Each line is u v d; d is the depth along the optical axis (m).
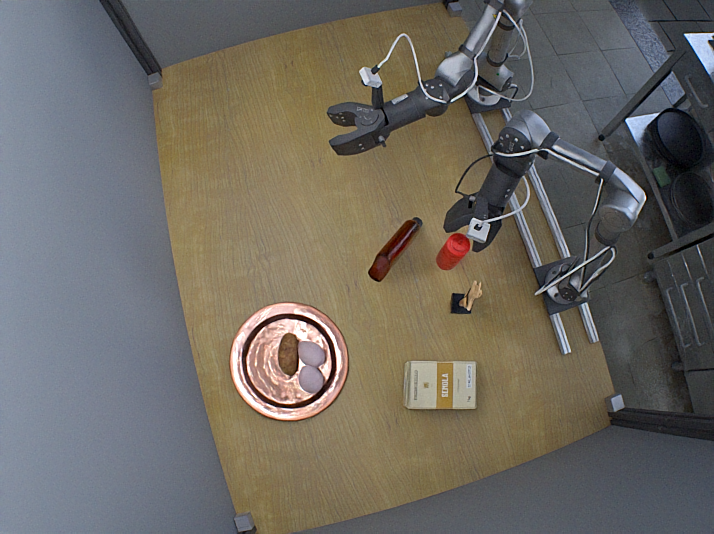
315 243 1.189
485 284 1.165
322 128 1.270
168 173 1.237
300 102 1.292
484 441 1.069
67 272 0.626
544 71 2.281
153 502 0.659
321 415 1.084
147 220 1.047
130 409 0.704
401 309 1.149
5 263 0.473
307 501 1.031
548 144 0.727
